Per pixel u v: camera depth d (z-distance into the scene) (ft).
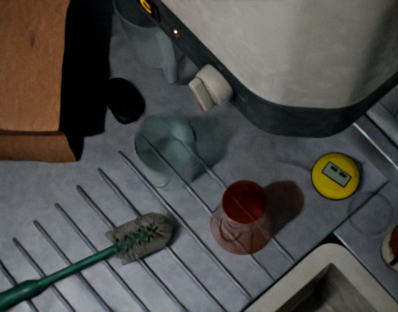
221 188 4.082
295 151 4.127
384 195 4.048
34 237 4.035
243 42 1.897
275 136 4.152
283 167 4.104
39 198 4.092
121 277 3.967
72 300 3.940
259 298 3.908
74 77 4.253
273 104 2.188
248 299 3.918
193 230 4.025
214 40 2.080
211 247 3.998
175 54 4.297
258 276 3.950
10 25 3.783
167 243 4.010
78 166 4.135
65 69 4.273
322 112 2.188
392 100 3.550
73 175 4.122
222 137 4.158
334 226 4.011
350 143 4.131
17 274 3.983
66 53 4.306
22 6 3.813
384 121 3.794
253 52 1.898
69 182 4.112
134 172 4.109
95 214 4.061
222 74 2.302
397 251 3.662
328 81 1.939
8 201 4.092
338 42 1.720
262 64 1.928
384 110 3.703
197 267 3.971
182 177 4.104
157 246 3.856
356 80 1.941
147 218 3.875
